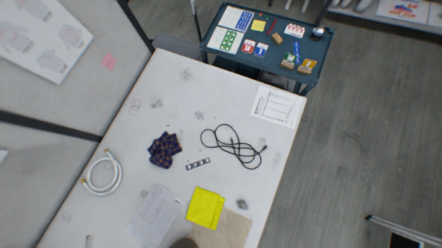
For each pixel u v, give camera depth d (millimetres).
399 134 1654
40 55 649
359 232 1468
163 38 1705
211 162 982
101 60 890
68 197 994
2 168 685
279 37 1001
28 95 671
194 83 1128
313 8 2134
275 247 1486
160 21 2283
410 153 1602
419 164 1572
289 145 971
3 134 649
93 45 824
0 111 611
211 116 1056
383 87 1790
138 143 1048
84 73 834
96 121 1004
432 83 1760
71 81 793
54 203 955
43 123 745
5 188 720
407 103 1727
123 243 905
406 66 1831
